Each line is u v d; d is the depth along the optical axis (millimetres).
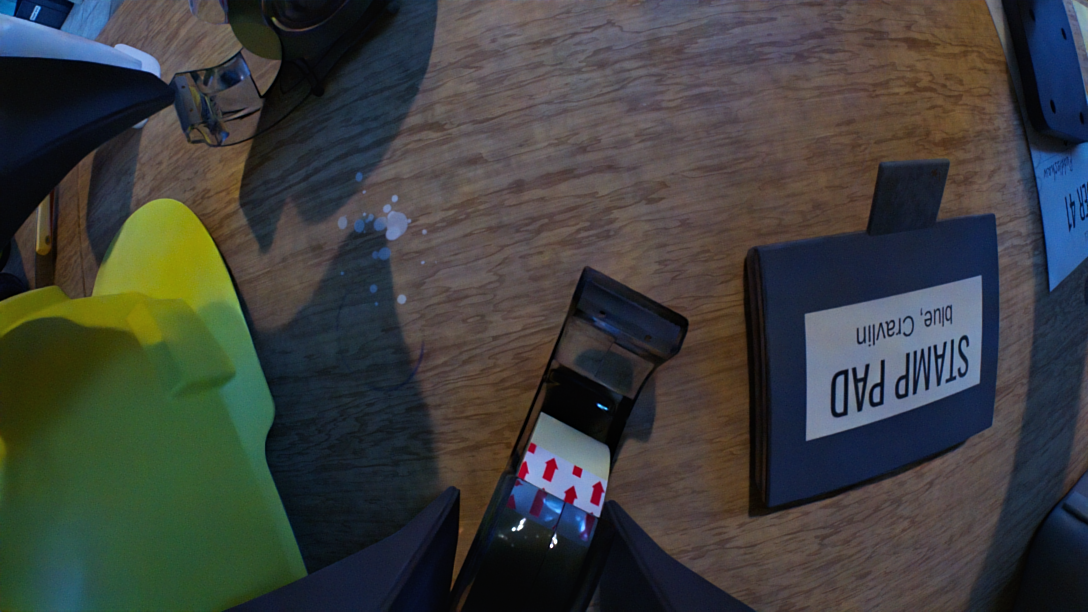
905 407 102
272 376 160
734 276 126
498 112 135
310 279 153
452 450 147
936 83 102
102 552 67
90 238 188
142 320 120
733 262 125
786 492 112
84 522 66
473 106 137
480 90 136
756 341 120
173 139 165
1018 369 100
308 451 160
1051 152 85
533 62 132
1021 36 79
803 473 110
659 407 133
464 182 139
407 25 139
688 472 133
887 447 104
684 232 128
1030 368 97
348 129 146
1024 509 98
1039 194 90
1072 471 86
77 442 75
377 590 52
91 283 190
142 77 70
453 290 143
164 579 79
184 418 112
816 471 109
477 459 146
